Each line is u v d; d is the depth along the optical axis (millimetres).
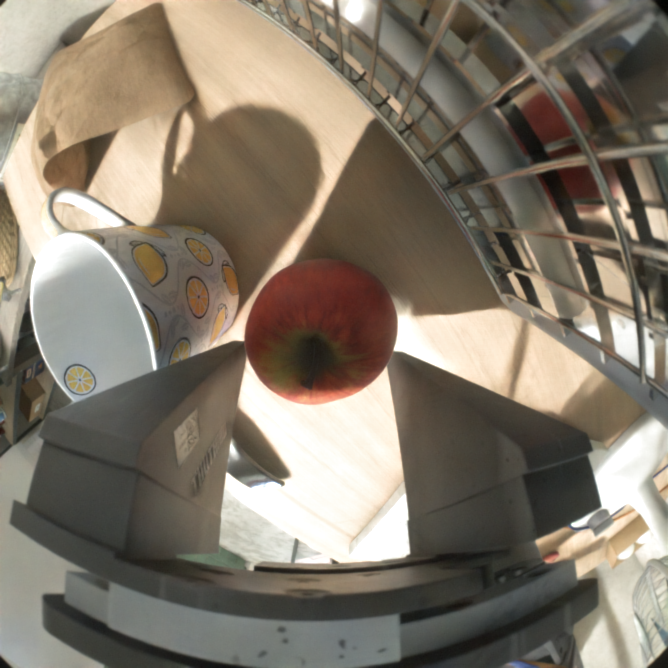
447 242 141
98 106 87
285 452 200
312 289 101
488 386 169
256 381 180
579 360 158
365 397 178
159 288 85
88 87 79
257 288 158
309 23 51
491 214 79
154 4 81
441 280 149
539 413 61
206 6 90
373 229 142
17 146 119
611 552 271
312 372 102
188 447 58
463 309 153
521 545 141
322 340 110
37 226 149
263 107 121
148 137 127
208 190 139
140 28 82
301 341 108
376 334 103
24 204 142
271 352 105
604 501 184
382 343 107
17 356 687
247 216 144
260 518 1608
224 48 106
